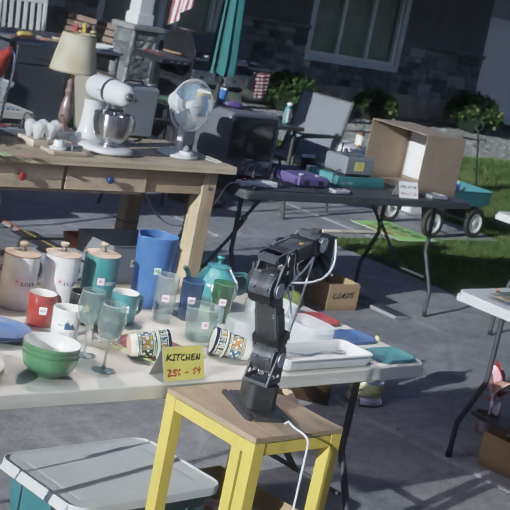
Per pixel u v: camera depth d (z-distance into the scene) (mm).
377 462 5586
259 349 3596
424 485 5424
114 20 14434
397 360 4336
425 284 9185
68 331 3840
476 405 6655
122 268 6673
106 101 6434
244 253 8997
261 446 3429
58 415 5376
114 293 4134
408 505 5176
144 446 4430
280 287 3470
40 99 11289
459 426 6272
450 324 8207
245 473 3437
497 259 10618
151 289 4365
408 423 6172
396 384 6744
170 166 6552
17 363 3591
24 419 5253
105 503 3917
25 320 3986
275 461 5369
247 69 12645
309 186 7430
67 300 4164
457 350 7632
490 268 10196
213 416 3528
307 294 8049
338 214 11162
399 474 5495
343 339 4458
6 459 4063
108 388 3553
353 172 7721
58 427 5247
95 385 3551
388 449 5770
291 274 3504
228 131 7160
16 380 3459
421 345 7626
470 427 6289
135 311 4158
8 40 11066
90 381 3574
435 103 20997
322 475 3627
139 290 4369
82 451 4275
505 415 6582
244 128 7221
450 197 8175
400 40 20141
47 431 5181
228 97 12584
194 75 12201
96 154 6379
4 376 3469
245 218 7483
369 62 19889
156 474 3703
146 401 5759
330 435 3601
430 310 8464
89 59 6689
